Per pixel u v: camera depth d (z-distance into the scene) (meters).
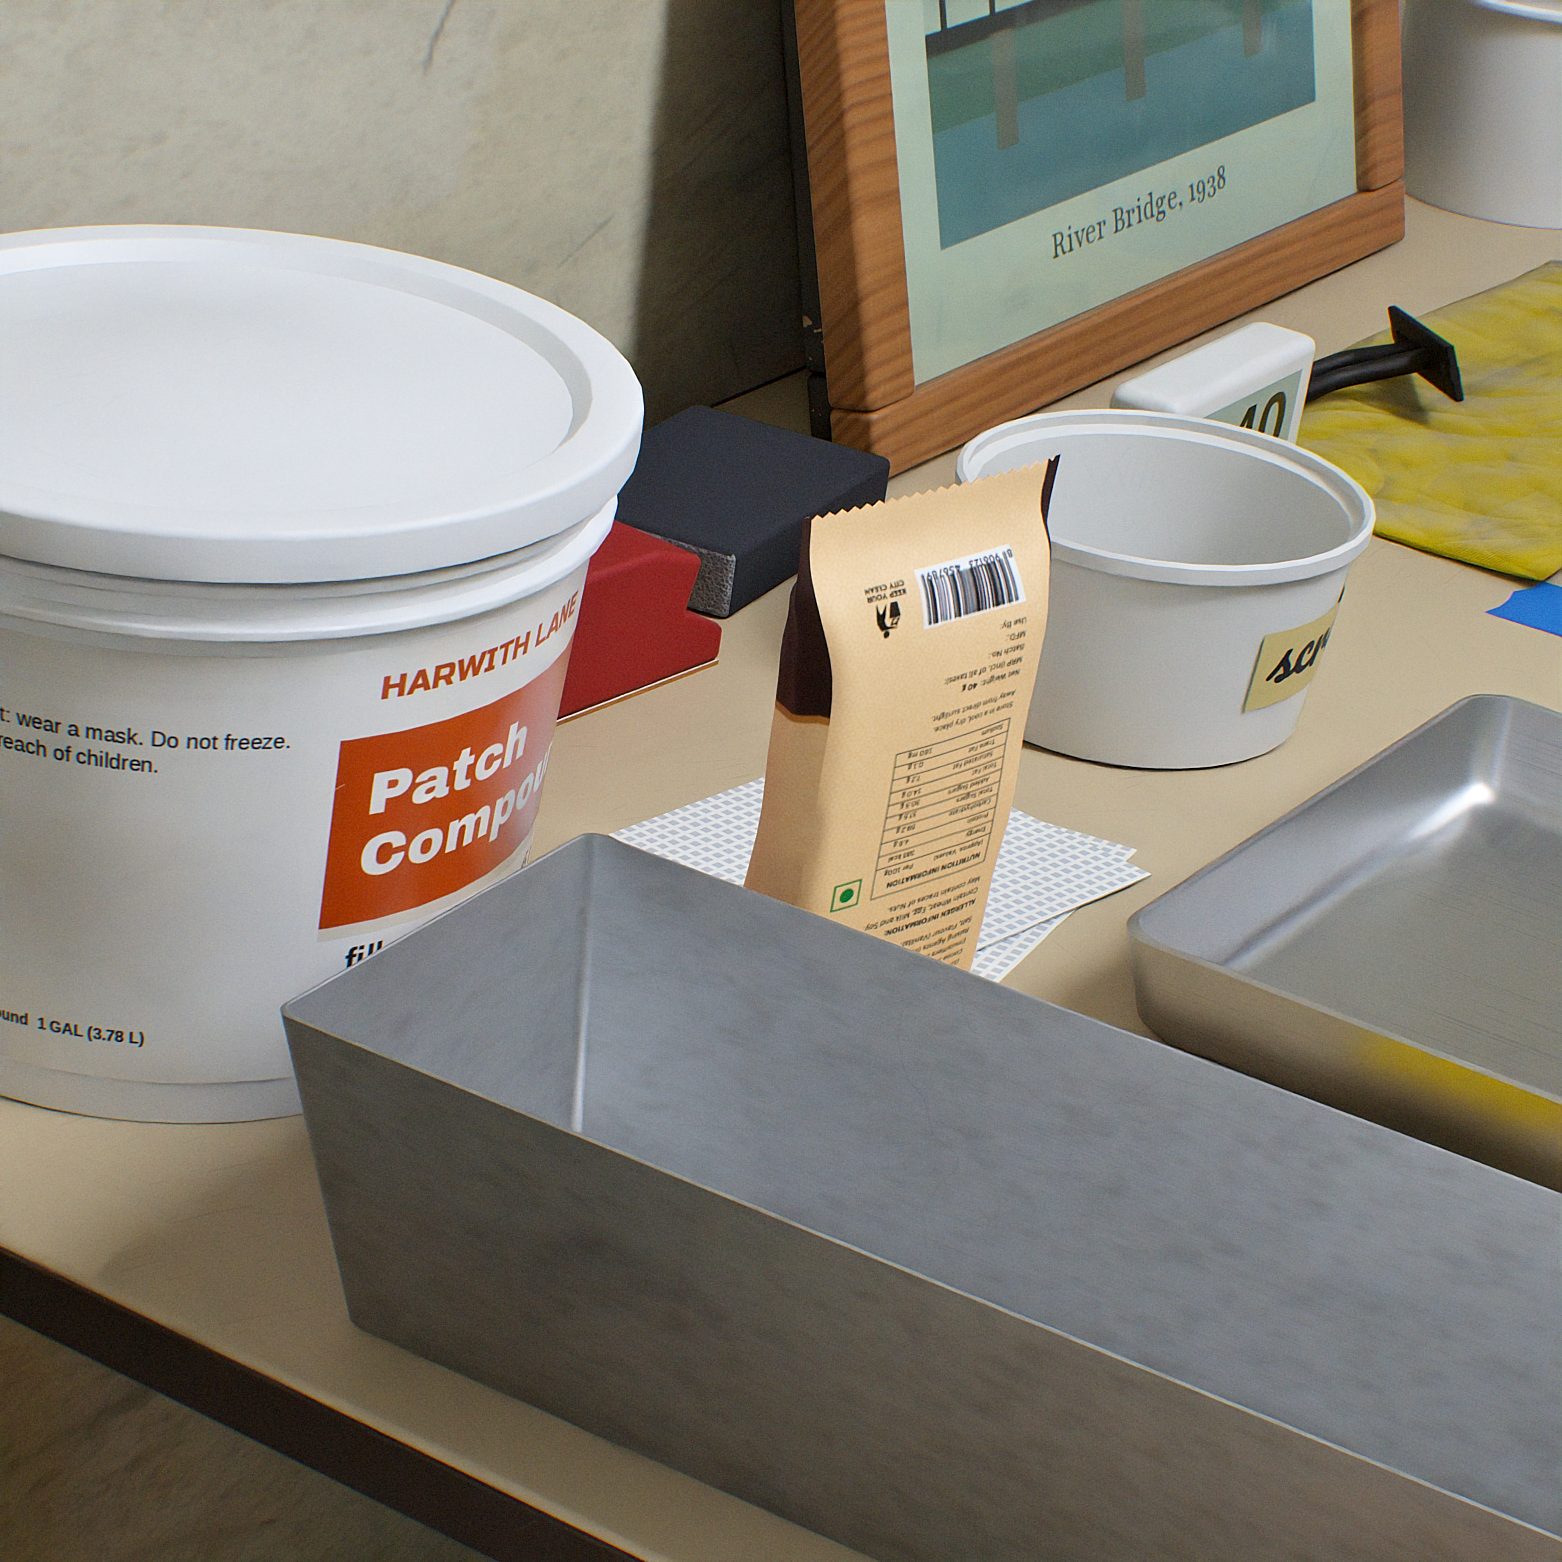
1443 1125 1.001
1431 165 1.652
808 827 0.939
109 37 1.106
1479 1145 0.998
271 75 1.168
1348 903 1.117
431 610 0.901
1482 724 1.175
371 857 0.938
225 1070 0.959
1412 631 1.287
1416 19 1.639
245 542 0.868
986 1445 0.807
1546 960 1.100
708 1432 0.853
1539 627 1.299
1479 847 1.154
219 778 0.909
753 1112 0.933
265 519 0.874
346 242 1.027
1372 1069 1.004
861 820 0.942
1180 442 1.235
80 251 1.009
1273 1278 0.877
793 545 1.265
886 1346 0.807
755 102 1.380
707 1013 0.933
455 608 0.904
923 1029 0.905
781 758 0.935
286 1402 0.882
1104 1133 0.889
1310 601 1.165
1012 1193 0.904
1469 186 1.645
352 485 0.906
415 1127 0.849
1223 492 1.237
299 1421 0.882
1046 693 1.175
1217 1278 0.884
